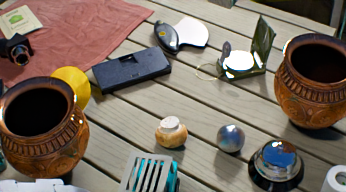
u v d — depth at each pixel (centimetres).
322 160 67.4
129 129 72.7
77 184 65.4
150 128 72.6
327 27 133.2
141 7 96.8
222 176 65.6
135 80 79.1
